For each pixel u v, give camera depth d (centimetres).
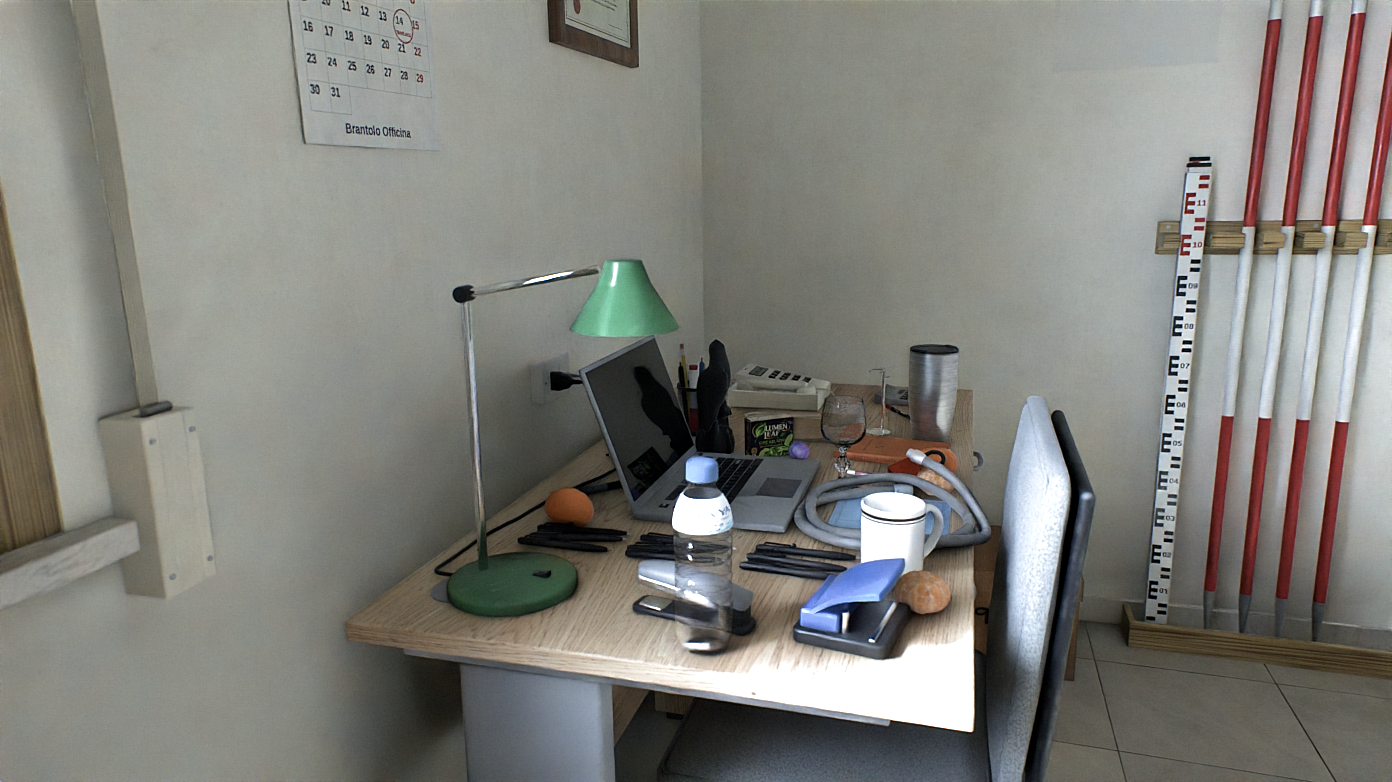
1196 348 237.5
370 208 119.5
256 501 102.8
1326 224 219.2
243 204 98.9
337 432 115.3
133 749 89.5
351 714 121.1
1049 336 246.9
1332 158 217.0
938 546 124.5
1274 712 215.9
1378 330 225.7
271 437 104.5
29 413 78.1
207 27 93.6
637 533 132.2
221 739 99.9
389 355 124.9
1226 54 222.2
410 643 105.2
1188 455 243.6
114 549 82.1
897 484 145.3
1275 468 238.5
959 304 251.6
